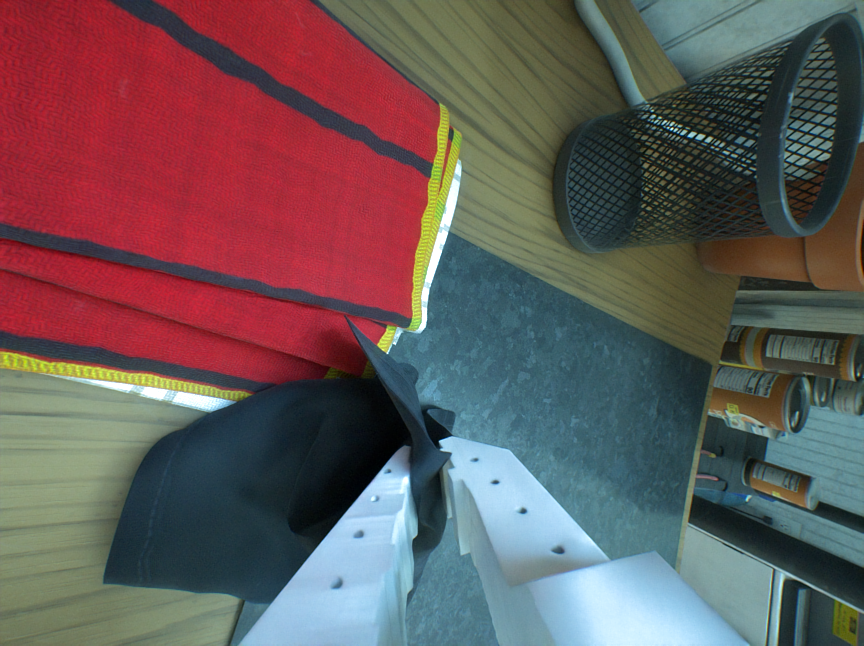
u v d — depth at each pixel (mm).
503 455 92
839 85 194
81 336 111
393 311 141
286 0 117
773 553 465
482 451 95
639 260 297
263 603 153
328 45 125
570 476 269
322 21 123
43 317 105
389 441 171
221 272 111
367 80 134
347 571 65
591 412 277
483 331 212
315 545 121
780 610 1304
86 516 128
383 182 141
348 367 141
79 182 96
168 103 107
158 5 104
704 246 336
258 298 122
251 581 145
